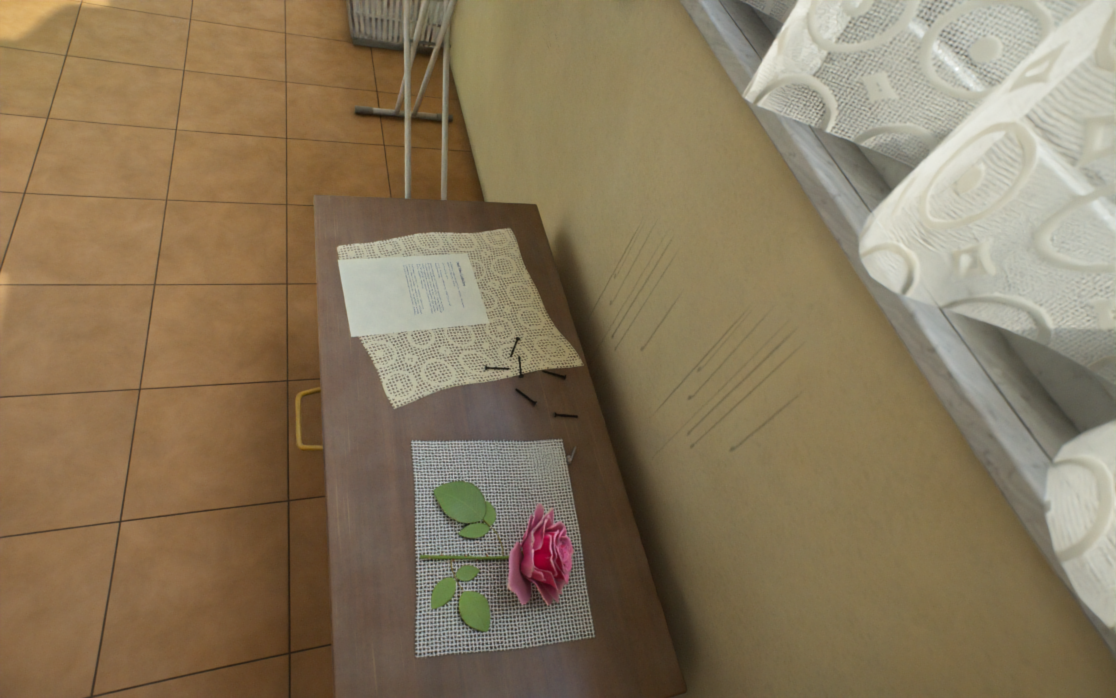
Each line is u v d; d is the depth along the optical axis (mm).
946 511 489
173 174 1616
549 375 1002
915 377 509
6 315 1281
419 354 955
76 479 1139
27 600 1019
